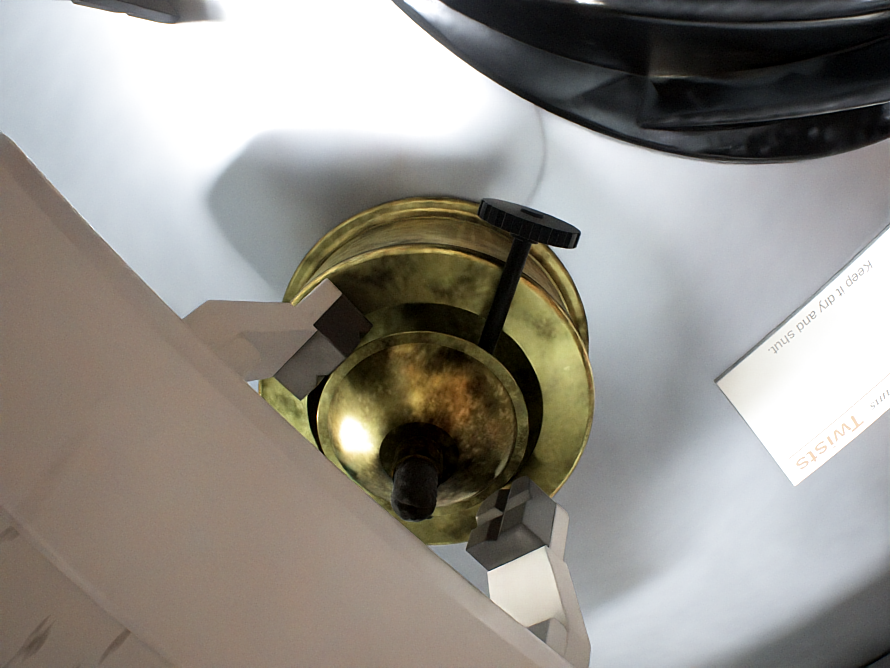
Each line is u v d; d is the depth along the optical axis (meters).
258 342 0.105
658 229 0.166
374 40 0.150
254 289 0.178
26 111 0.158
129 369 0.070
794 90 0.119
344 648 0.069
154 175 0.166
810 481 0.198
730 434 0.191
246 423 0.078
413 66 0.152
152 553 0.059
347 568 0.076
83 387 0.064
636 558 0.213
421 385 0.128
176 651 0.055
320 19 0.148
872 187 0.157
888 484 0.198
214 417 0.075
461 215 0.163
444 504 0.143
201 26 0.149
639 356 0.182
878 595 0.221
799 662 0.238
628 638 0.230
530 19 0.124
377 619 0.075
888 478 0.197
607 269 0.172
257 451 0.077
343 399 0.134
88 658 0.050
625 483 0.200
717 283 0.171
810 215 0.162
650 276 0.172
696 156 0.152
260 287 0.178
